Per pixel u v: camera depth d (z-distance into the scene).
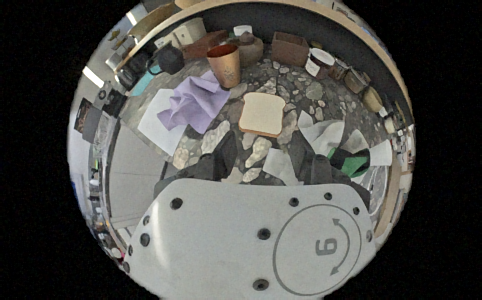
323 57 0.165
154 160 0.923
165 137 0.261
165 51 0.226
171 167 1.196
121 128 0.460
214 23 0.267
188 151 0.239
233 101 0.260
